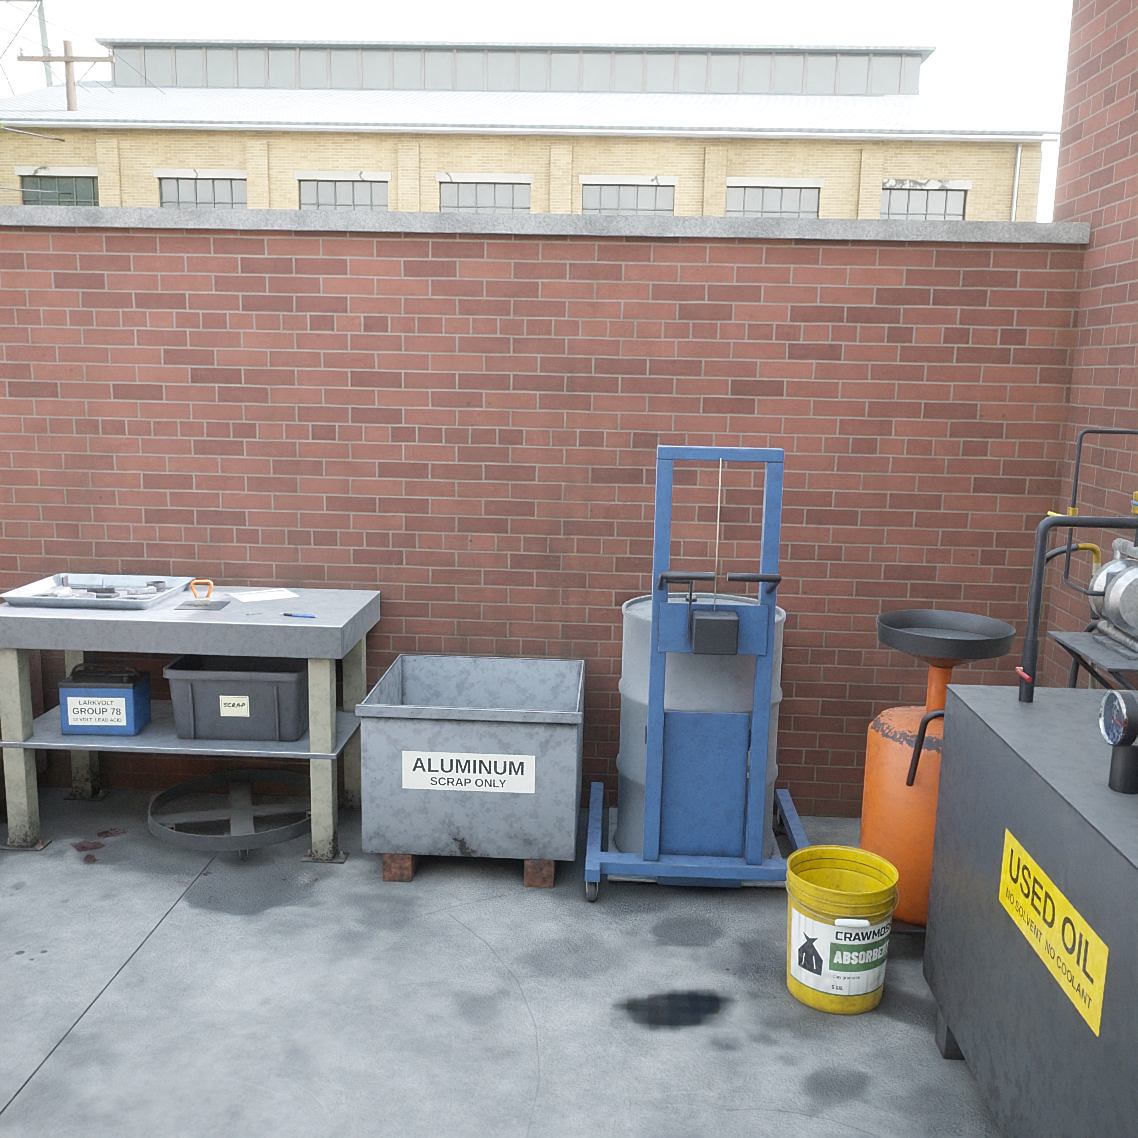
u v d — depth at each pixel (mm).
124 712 3928
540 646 4312
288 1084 2680
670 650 3521
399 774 3679
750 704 3712
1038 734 2511
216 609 3884
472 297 4091
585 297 4073
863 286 4021
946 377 4064
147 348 4179
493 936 3401
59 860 3851
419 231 4029
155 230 4101
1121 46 3717
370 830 3718
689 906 3620
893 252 3995
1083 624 3882
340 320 4128
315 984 3116
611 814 4301
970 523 4153
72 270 4141
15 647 3758
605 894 3690
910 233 3953
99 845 3977
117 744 3855
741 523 4192
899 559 4188
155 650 3737
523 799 3674
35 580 4359
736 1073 2760
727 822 3691
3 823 4147
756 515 4184
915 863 3281
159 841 4022
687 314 4067
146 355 4184
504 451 4185
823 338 4059
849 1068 2790
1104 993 1939
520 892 3691
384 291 4102
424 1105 2615
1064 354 4030
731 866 3635
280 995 3057
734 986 3153
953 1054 2832
